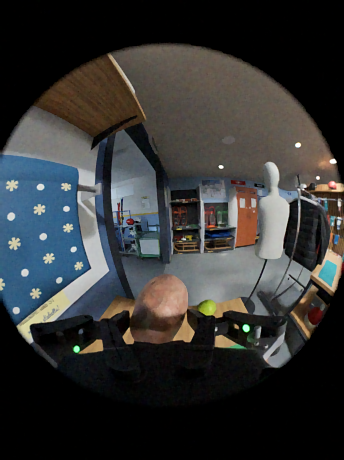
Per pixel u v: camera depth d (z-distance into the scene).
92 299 0.201
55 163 0.053
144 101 0.313
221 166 1.740
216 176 2.491
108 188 0.348
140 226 2.967
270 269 1.024
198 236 2.650
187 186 2.744
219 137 0.802
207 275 1.548
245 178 2.209
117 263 0.392
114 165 1.785
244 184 2.365
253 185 2.288
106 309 0.243
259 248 0.544
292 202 0.334
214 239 2.379
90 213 0.249
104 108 0.079
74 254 0.103
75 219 0.111
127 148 1.280
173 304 0.074
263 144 0.532
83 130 0.119
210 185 2.611
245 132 0.513
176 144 1.098
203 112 0.437
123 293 0.395
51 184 0.055
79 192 0.195
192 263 2.057
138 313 0.067
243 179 2.339
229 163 1.520
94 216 0.268
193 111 0.448
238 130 0.537
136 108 0.120
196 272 1.702
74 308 0.115
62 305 0.076
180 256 2.472
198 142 1.012
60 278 0.064
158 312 0.065
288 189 1.600
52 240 0.064
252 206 2.076
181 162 1.727
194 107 0.391
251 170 1.542
